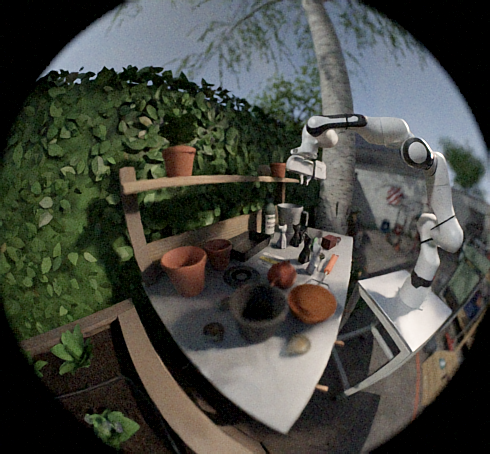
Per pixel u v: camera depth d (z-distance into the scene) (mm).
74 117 168
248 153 894
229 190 824
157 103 406
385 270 1568
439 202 199
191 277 342
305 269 498
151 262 396
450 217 163
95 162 296
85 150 262
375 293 450
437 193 199
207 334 250
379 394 269
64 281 245
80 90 139
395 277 504
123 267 463
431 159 174
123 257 445
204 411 225
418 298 282
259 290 296
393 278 502
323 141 505
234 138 785
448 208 169
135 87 293
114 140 337
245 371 185
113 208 404
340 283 400
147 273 386
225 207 847
